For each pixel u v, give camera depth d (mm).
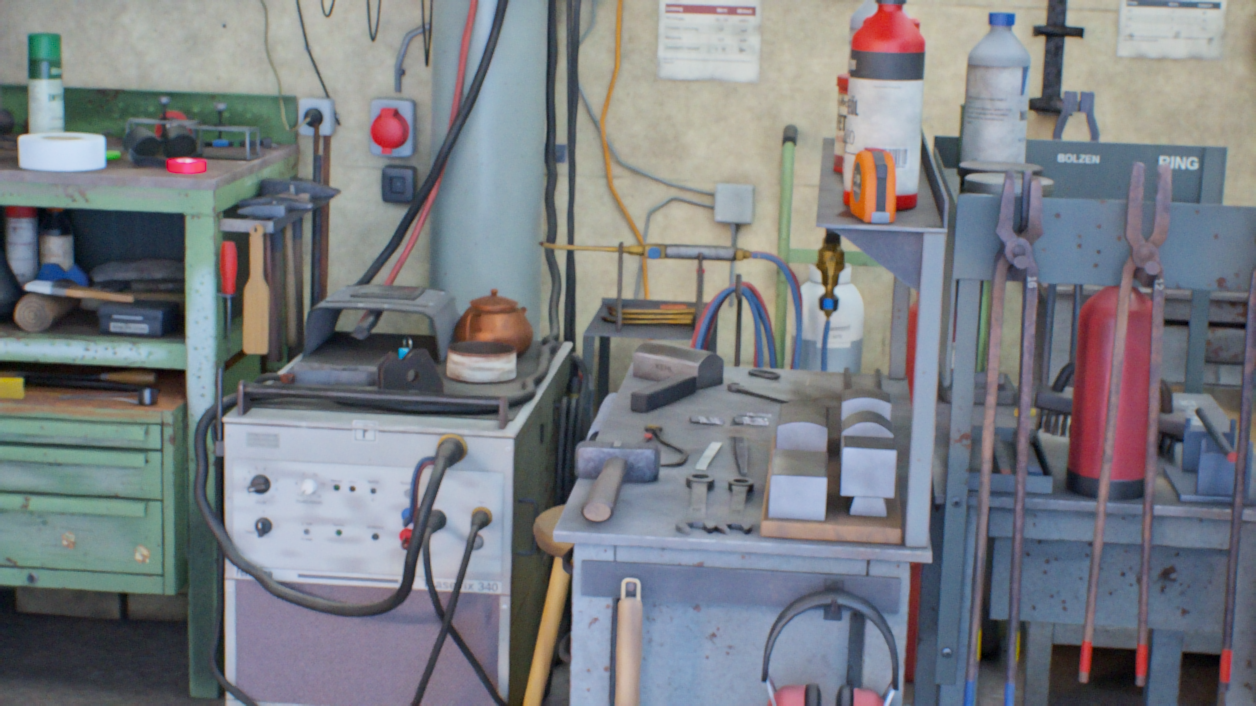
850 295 4328
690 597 2376
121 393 4196
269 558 3610
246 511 3598
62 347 4148
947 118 4557
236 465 3585
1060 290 4084
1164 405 2808
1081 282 2520
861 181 2300
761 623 2432
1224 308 4083
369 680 3640
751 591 2369
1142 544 2522
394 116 4589
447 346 4093
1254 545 2596
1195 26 4471
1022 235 2452
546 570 4060
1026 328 2464
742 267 4658
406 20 4624
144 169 4169
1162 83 4502
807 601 2310
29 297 4192
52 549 4155
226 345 4220
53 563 4160
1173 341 4104
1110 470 2510
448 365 3900
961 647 2654
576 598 2394
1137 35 4485
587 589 2386
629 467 2569
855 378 3181
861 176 2300
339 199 4712
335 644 3633
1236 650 2622
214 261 4083
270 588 3559
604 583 2383
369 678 3639
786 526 2356
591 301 4703
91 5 4682
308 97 4667
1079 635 4230
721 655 2443
